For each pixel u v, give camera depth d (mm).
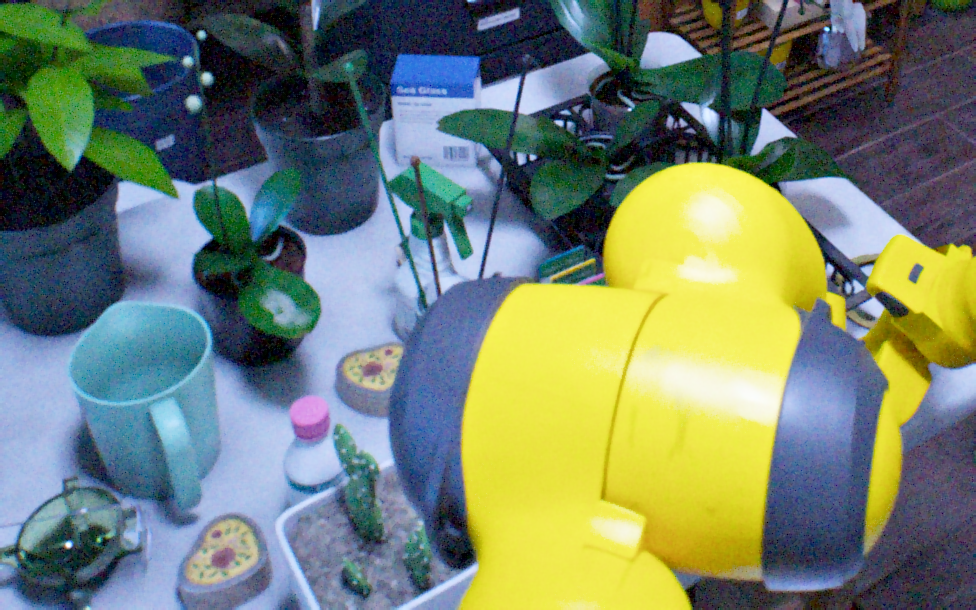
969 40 3329
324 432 1146
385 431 1309
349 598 1029
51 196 1346
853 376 527
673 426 512
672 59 1888
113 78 1364
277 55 1491
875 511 518
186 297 1443
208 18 1482
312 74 1407
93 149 1291
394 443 544
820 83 2949
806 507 500
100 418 1157
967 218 2752
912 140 2964
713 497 506
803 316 566
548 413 520
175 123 2285
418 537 1011
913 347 1214
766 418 512
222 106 2907
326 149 1450
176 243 1512
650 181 636
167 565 1173
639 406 516
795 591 1482
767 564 509
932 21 3394
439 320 553
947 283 1146
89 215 1321
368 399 1311
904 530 2103
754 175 1396
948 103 3094
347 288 1469
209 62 3041
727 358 529
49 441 1275
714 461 507
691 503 507
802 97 2917
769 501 501
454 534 539
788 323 560
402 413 539
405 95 1594
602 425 515
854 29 1231
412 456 532
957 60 3250
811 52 2974
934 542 2088
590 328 540
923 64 3226
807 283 650
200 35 1220
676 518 510
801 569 510
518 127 1481
